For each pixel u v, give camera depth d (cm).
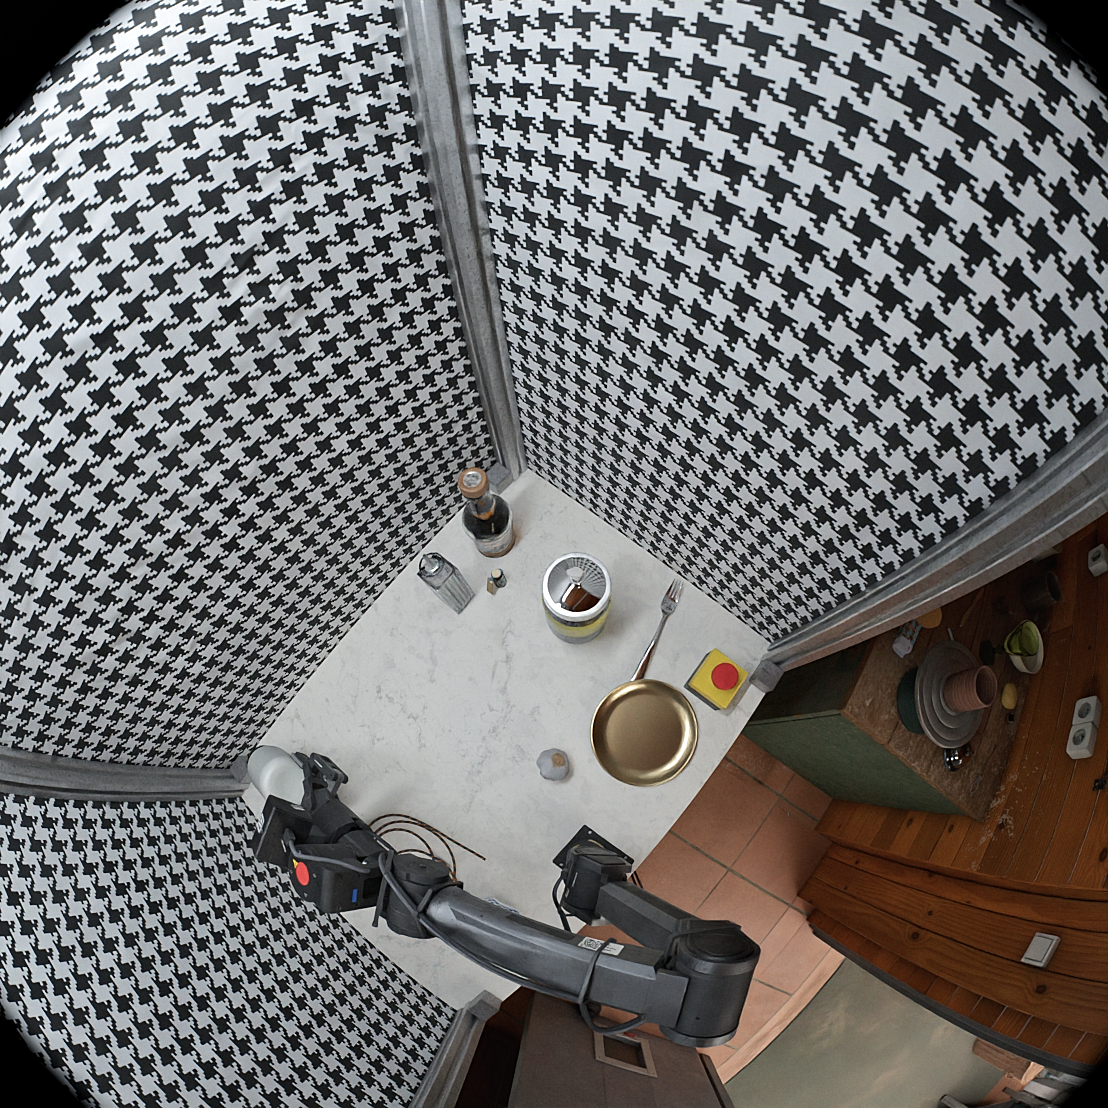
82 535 22.7
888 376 25.1
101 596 27.0
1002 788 64.0
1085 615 60.9
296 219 24.6
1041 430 17.4
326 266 30.5
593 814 62.0
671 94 17.0
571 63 17.4
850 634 46.5
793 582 53.8
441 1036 39.7
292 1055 20.6
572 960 24.6
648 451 54.3
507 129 25.6
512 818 61.8
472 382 60.3
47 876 12.9
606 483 68.2
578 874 46.3
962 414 22.2
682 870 131.5
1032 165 6.1
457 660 70.8
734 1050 97.8
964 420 22.4
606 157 24.4
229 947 29.7
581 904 44.5
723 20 10.1
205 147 13.2
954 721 62.5
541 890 57.5
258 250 23.9
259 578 47.5
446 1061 32.0
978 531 26.0
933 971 48.7
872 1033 89.9
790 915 121.7
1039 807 48.7
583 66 17.4
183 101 8.3
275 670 59.6
